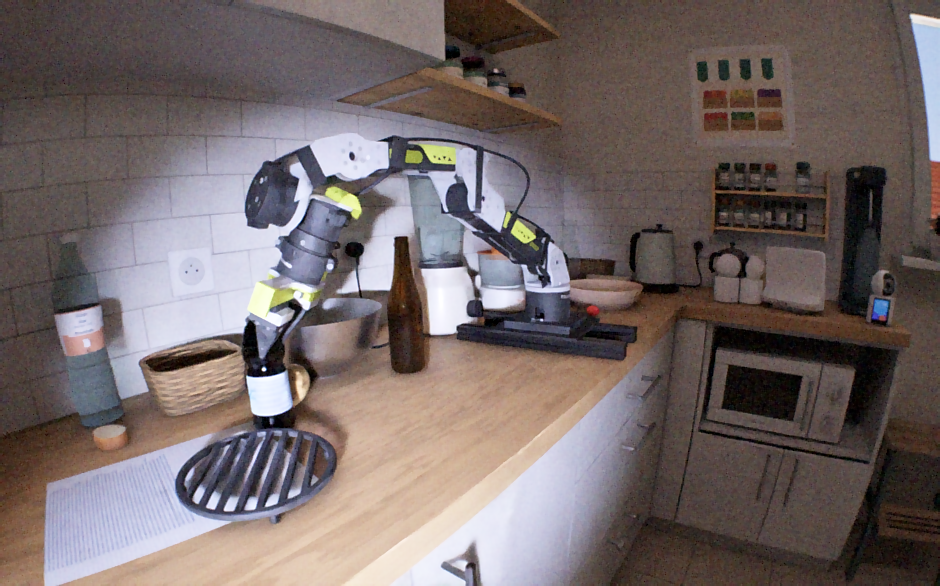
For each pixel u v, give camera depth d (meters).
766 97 1.275
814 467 1.072
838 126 1.139
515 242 0.742
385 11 0.582
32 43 0.317
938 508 0.960
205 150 0.696
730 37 1.289
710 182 1.482
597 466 0.820
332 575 0.303
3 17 0.230
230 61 0.586
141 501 0.370
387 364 0.806
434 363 0.806
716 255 1.414
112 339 0.609
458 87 0.861
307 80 0.742
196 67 0.579
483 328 0.925
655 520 1.509
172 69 0.561
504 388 0.678
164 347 0.688
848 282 1.161
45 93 0.443
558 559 0.731
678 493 1.377
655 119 1.559
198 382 0.587
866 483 0.965
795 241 1.332
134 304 0.636
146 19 0.383
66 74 0.445
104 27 0.363
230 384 0.632
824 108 1.154
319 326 0.653
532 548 0.624
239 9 0.425
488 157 0.662
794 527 1.128
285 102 0.808
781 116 1.261
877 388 1.034
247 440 0.493
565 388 0.668
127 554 0.292
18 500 0.323
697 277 1.594
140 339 0.650
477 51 1.278
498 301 1.181
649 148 1.604
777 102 1.256
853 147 1.124
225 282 0.772
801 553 1.117
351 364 0.750
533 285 0.890
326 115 0.893
